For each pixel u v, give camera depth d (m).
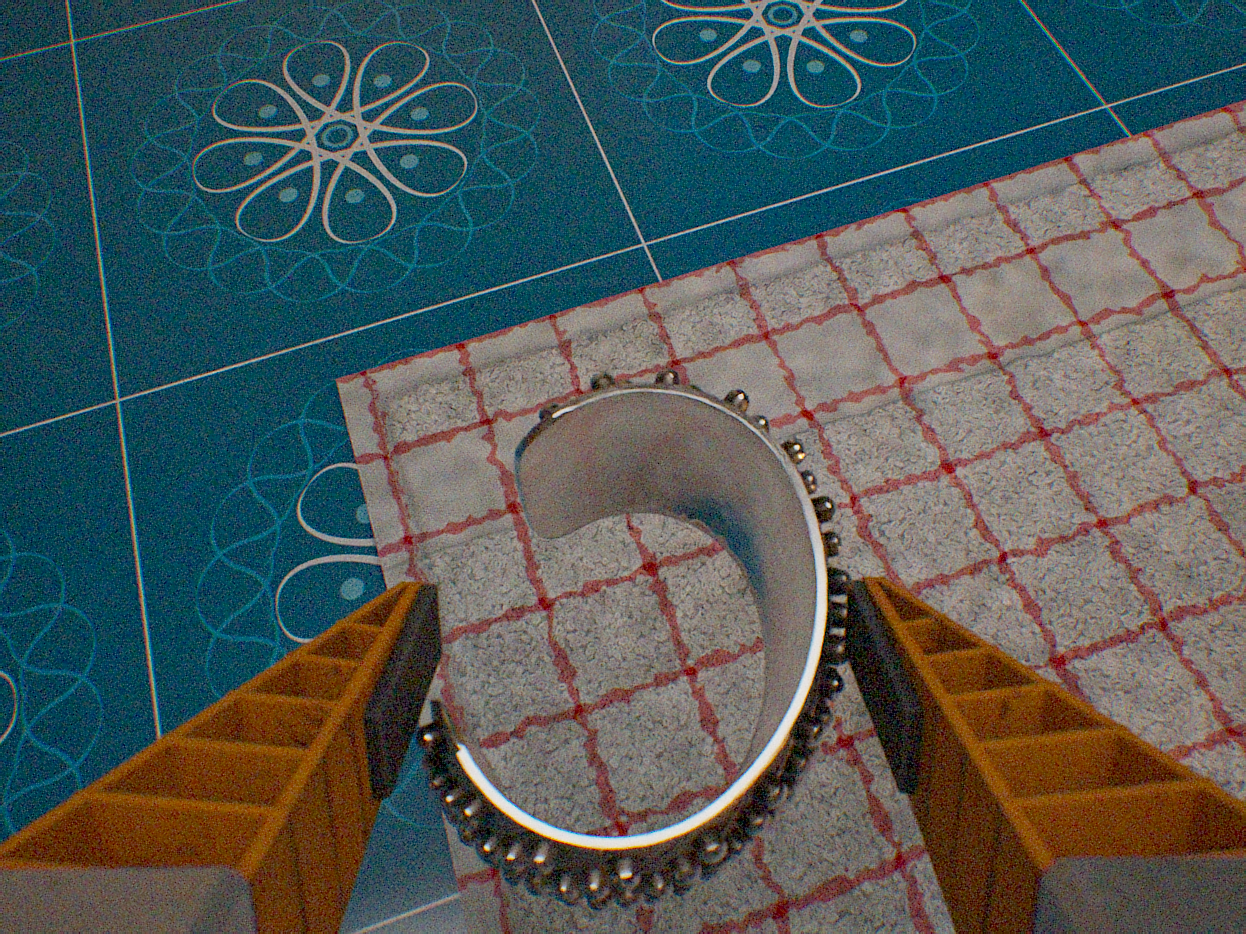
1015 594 0.253
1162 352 0.284
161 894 0.071
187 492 0.278
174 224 0.324
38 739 0.248
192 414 0.290
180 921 0.068
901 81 0.343
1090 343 0.287
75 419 0.291
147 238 0.321
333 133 0.340
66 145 0.342
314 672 0.114
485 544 0.264
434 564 0.262
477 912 0.223
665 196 0.322
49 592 0.266
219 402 0.292
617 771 0.236
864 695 0.128
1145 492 0.264
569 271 0.310
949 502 0.265
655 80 0.347
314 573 0.266
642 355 0.290
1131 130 0.329
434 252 0.315
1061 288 0.296
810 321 0.293
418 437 0.280
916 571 0.256
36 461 0.284
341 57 0.357
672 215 0.319
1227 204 0.308
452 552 0.263
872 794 0.231
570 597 0.256
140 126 0.345
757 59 0.350
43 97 0.353
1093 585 0.253
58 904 0.070
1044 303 0.293
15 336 0.305
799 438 0.275
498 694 0.245
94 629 0.260
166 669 0.255
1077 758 0.096
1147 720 0.237
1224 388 0.278
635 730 0.240
